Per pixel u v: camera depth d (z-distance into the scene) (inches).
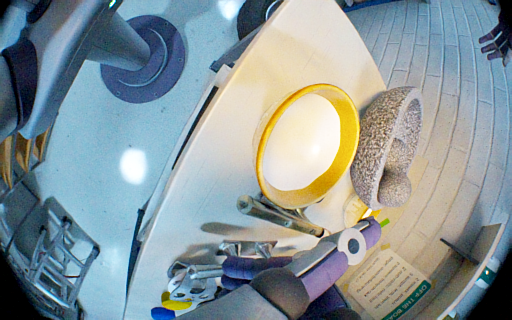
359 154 6.98
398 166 7.20
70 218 29.00
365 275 13.31
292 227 6.99
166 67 31.61
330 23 6.86
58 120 23.22
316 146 7.41
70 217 28.99
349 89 8.65
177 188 6.44
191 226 7.28
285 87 6.99
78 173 29.06
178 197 6.58
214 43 35.54
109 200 35.01
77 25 4.32
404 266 10.13
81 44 5.51
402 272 9.84
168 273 7.44
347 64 8.06
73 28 4.22
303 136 7.37
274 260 3.15
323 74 7.59
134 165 36.21
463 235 5.58
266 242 9.70
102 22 6.21
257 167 4.51
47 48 3.52
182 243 7.39
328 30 6.94
